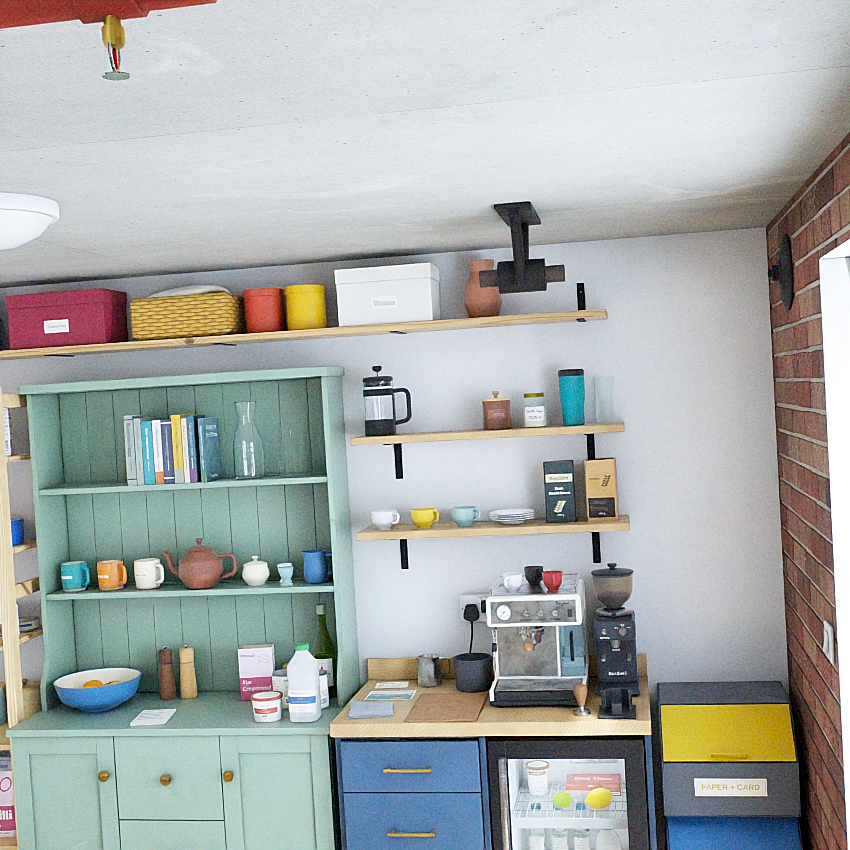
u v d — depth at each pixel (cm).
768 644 370.7
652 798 336.9
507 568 383.9
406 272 366.5
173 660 401.1
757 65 173.1
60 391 381.4
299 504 391.3
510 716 336.8
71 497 405.1
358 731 338.6
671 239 370.9
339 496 377.3
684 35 155.7
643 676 373.3
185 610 399.6
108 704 377.9
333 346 390.9
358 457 390.9
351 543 389.7
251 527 394.5
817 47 165.3
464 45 154.4
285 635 393.9
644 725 324.6
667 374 372.7
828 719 292.9
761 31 156.0
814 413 288.8
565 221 326.6
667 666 376.3
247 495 394.3
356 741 342.3
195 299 378.6
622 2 140.6
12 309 389.9
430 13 140.5
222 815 355.4
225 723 358.2
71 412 403.9
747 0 142.7
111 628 404.5
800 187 290.7
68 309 386.5
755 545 370.2
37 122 181.7
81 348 384.9
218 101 175.5
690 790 337.7
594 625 352.7
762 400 368.1
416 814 339.4
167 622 400.9
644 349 373.7
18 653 379.3
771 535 369.2
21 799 366.5
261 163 222.9
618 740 331.3
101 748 361.3
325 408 369.5
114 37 110.0
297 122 191.7
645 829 330.9
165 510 399.4
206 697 391.5
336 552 370.8
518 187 266.5
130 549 402.2
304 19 140.0
